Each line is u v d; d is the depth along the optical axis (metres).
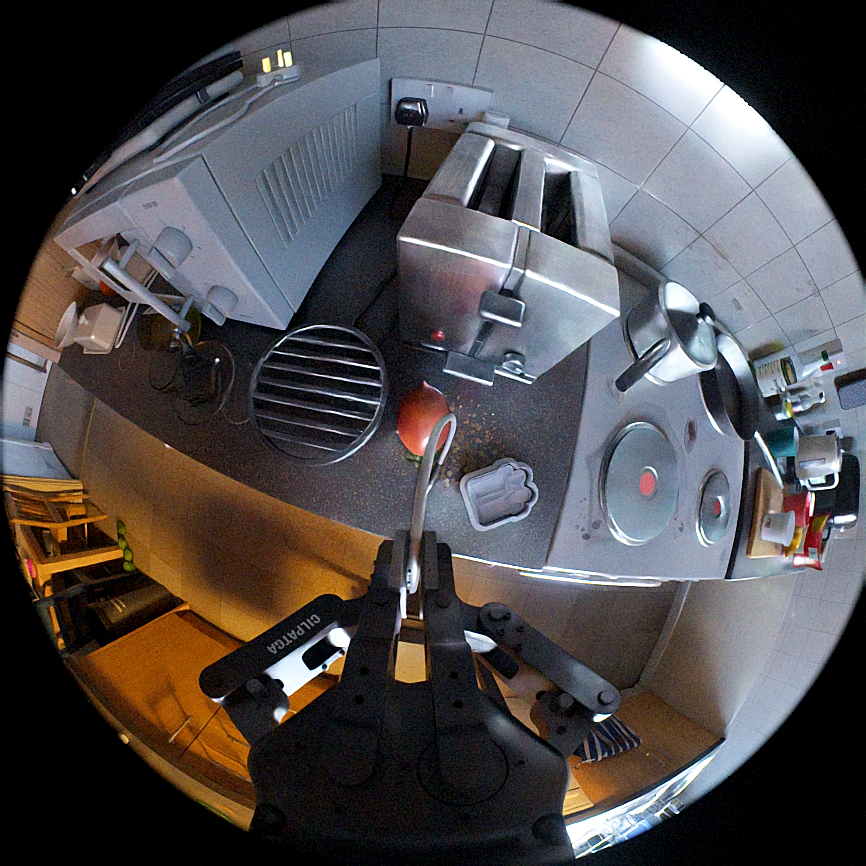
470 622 0.084
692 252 0.327
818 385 0.319
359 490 0.306
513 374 0.336
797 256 0.152
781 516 0.320
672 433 0.390
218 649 0.770
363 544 1.139
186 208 0.098
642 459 0.363
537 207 0.176
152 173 0.068
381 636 0.071
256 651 0.055
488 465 0.329
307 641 0.064
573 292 0.166
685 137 0.139
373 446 0.315
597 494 0.355
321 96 0.122
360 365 0.310
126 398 0.268
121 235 0.102
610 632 1.208
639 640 1.219
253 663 0.051
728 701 0.470
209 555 1.013
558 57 0.109
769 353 0.396
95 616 0.396
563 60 0.111
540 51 0.107
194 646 0.687
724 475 0.397
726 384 0.422
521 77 0.160
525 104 0.205
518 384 0.349
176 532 0.994
